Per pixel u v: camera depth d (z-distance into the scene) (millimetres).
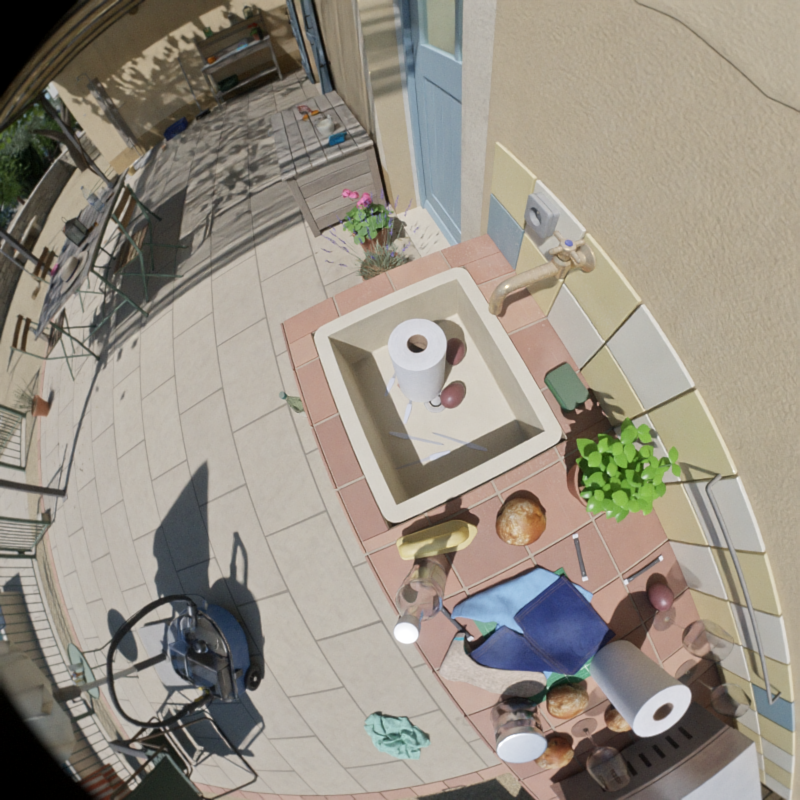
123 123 2004
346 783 924
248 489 1476
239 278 1856
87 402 1559
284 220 2008
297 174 1444
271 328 1743
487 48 399
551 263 508
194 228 2040
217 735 923
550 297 722
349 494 664
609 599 603
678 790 228
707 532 486
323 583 1359
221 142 2509
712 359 375
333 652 1245
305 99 2709
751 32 86
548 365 757
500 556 635
